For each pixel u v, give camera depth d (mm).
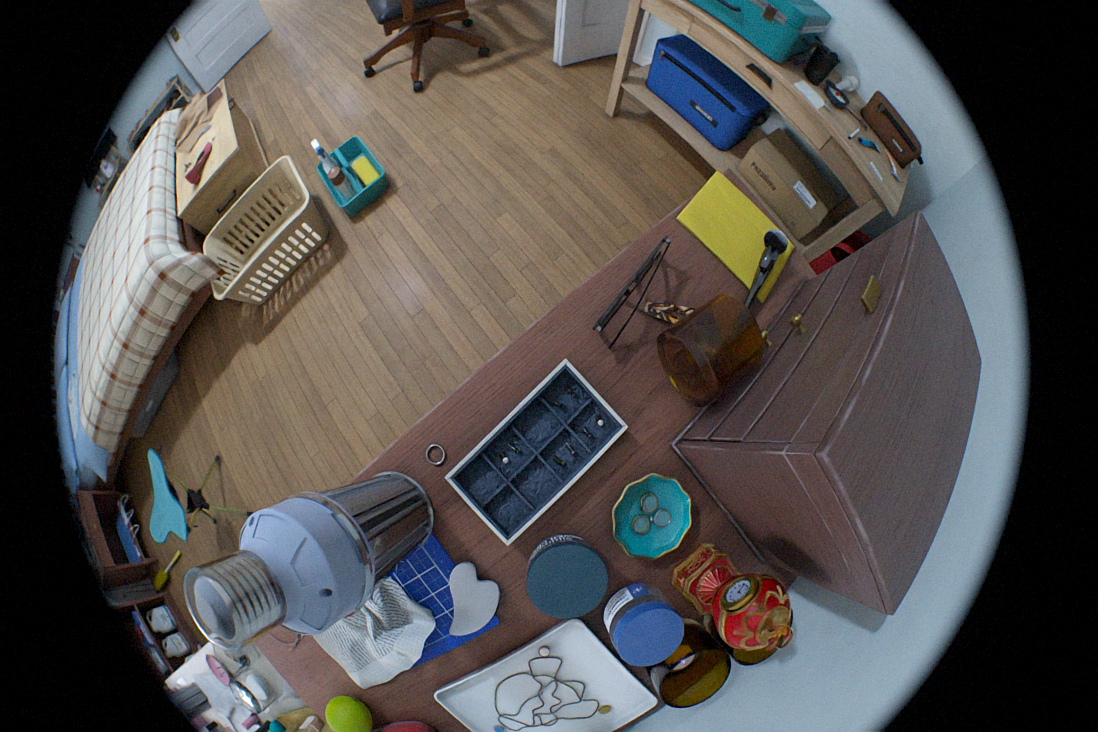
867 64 559
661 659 284
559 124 1444
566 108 1463
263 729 318
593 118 1456
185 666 348
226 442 1189
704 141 1204
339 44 1582
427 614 342
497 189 1380
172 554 1060
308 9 1738
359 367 1258
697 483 385
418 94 1472
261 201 1183
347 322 1283
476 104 1459
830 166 754
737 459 263
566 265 1333
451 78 1492
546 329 409
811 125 717
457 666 343
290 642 333
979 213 308
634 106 1479
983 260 279
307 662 329
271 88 1528
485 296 1308
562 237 1351
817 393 206
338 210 1359
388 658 327
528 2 1643
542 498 374
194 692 301
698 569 334
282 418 1218
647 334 411
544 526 376
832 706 151
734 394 350
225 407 1213
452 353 1274
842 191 1091
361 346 1270
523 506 372
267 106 1495
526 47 1543
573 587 321
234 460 1179
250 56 1643
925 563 183
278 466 1187
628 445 391
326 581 160
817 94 655
